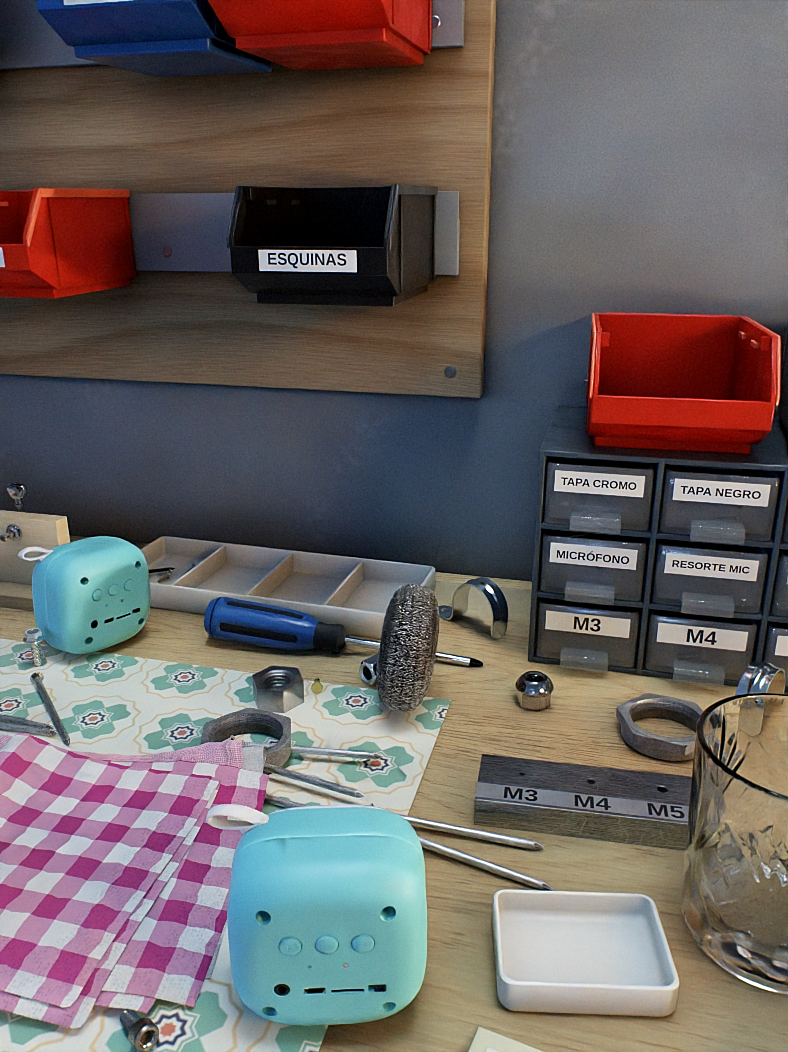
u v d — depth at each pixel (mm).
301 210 650
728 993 344
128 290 728
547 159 627
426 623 506
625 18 586
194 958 353
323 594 703
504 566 741
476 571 749
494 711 542
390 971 311
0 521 686
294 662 602
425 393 691
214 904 381
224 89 653
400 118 628
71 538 836
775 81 576
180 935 362
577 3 591
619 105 604
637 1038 325
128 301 731
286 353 710
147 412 781
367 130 637
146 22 526
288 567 737
